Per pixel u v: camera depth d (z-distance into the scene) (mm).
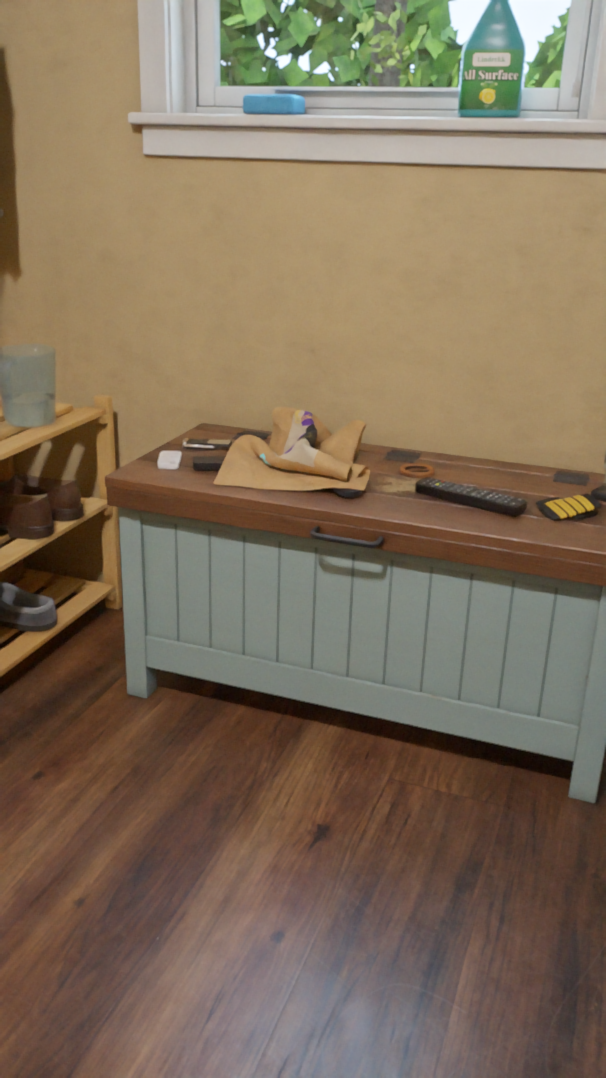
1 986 1222
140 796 1584
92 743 1721
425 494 1628
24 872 1412
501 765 1693
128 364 2060
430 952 1292
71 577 2227
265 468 1709
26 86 1918
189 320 1973
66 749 1702
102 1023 1174
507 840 1507
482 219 1704
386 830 1521
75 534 2273
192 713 1821
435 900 1382
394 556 1569
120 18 1804
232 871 1426
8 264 2077
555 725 1574
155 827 1513
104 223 1963
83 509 2057
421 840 1502
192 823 1524
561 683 1553
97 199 1950
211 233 1890
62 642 2068
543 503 1592
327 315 1866
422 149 1687
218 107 1855
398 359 1847
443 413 1853
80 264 2016
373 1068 1126
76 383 2123
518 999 1224
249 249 1874
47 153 1953
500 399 1805
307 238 1826
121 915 1339
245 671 1758
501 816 1562
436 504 1591
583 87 1626
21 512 1875
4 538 1902
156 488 1652
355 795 1602
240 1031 1168
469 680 1610
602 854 1484
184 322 1979
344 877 1420
